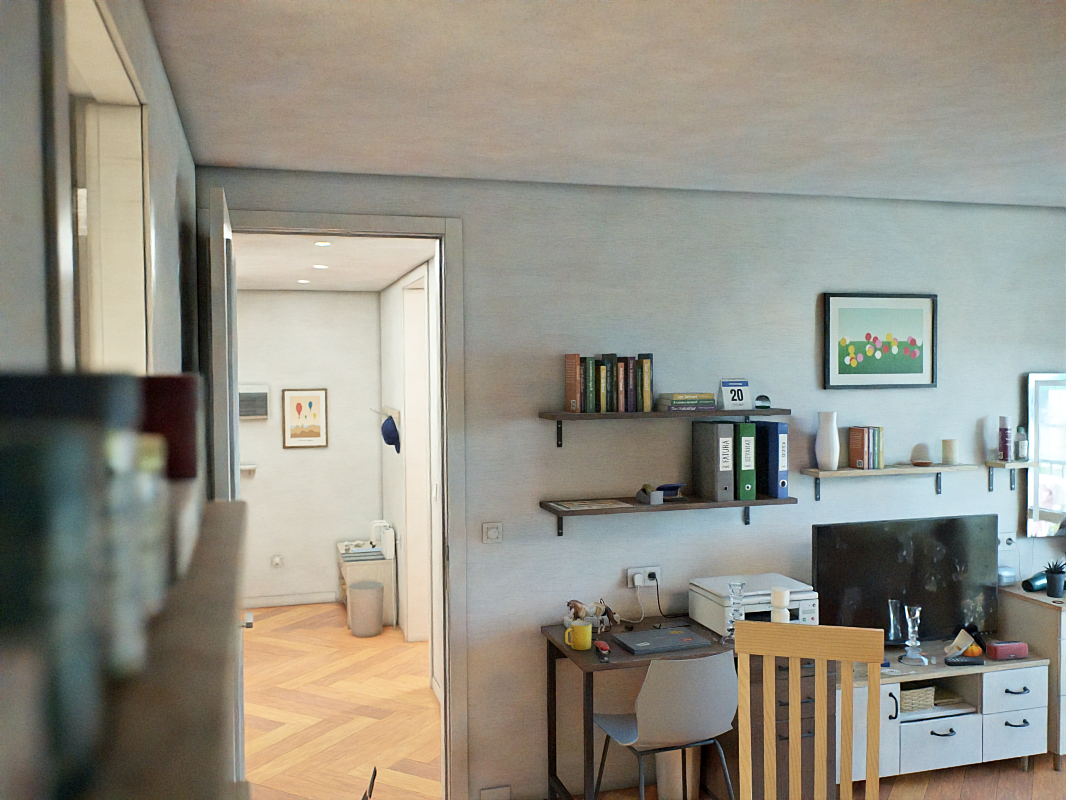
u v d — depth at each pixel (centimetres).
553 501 396.5
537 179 387.0
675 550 415.1
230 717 37.2
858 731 393.1
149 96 190.9
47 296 100.9
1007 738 414.3
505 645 394.9
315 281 658.6
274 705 516.1
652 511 382.0
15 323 87.7
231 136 311.2
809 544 433.6
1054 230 466.8
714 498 394.0
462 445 386.0
